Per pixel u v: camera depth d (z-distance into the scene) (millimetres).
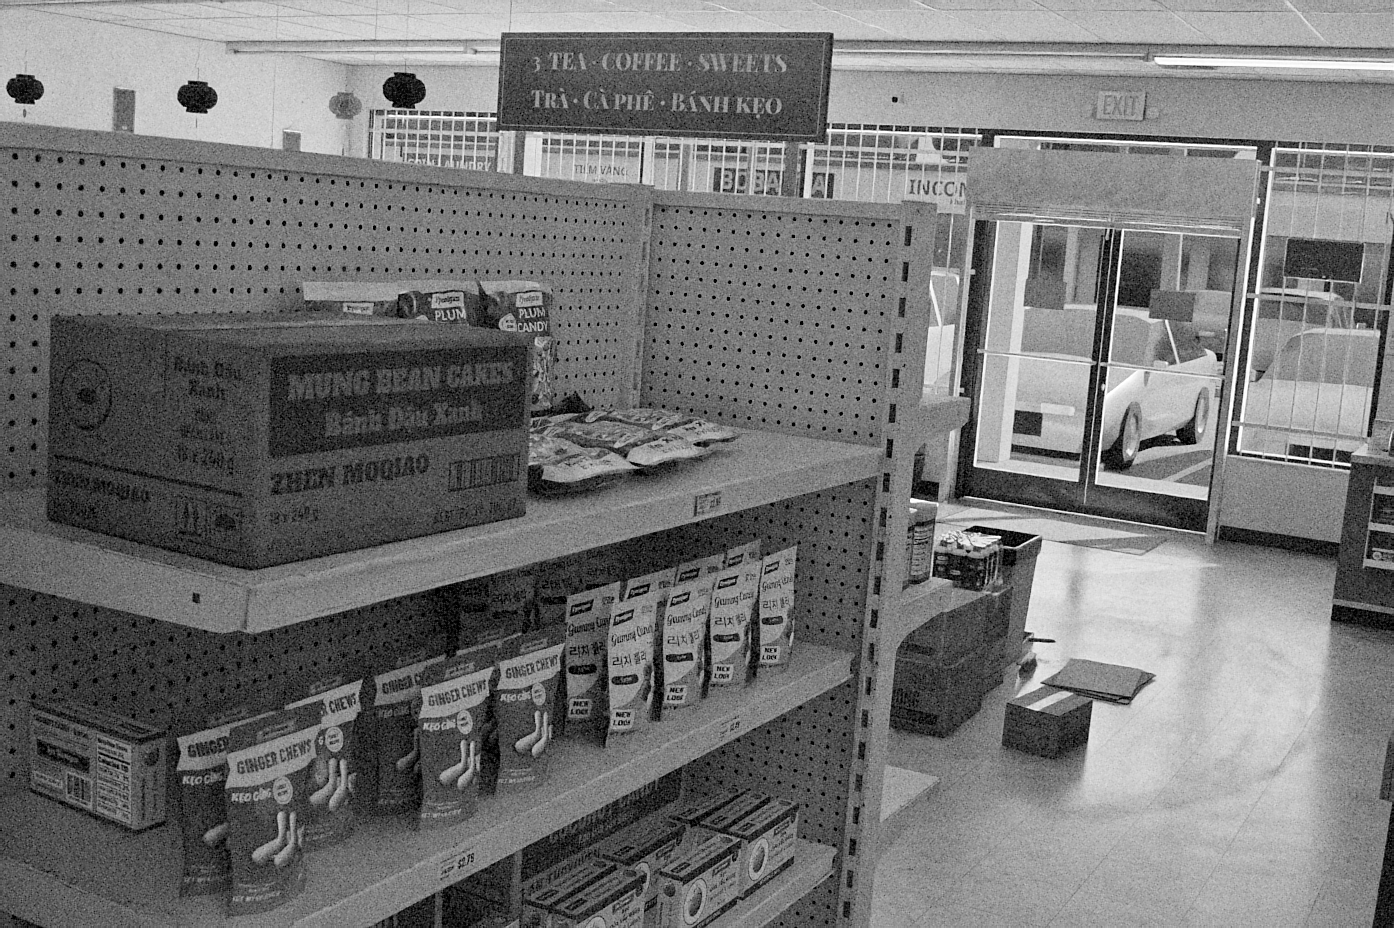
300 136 13181
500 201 2087
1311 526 9996
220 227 1665
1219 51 8490
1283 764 5662
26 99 7528
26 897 1346
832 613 2326
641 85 2410
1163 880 4516
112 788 1441
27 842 1393
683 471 1873
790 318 2314
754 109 2317
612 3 8695
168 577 1212
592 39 2446
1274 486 10090
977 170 10636
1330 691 6707
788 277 2310
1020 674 6650
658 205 2409
